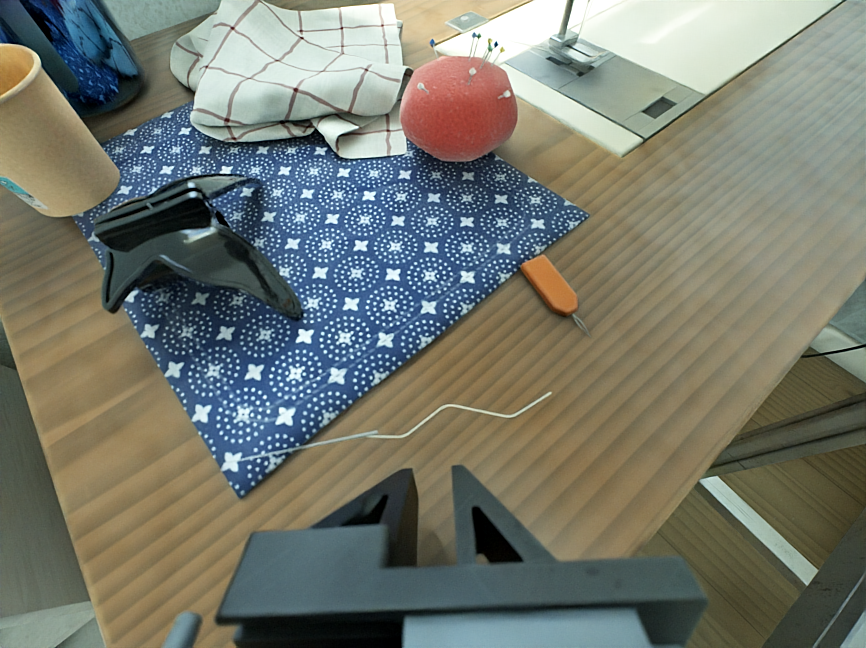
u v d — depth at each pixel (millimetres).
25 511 371
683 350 169
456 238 201
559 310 176
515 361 169
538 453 150
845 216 204
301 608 69
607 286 187
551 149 237
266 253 201
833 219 204
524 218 206
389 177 227
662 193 216
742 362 166
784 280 186
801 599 266
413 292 185
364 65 242
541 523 138
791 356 166
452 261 193
